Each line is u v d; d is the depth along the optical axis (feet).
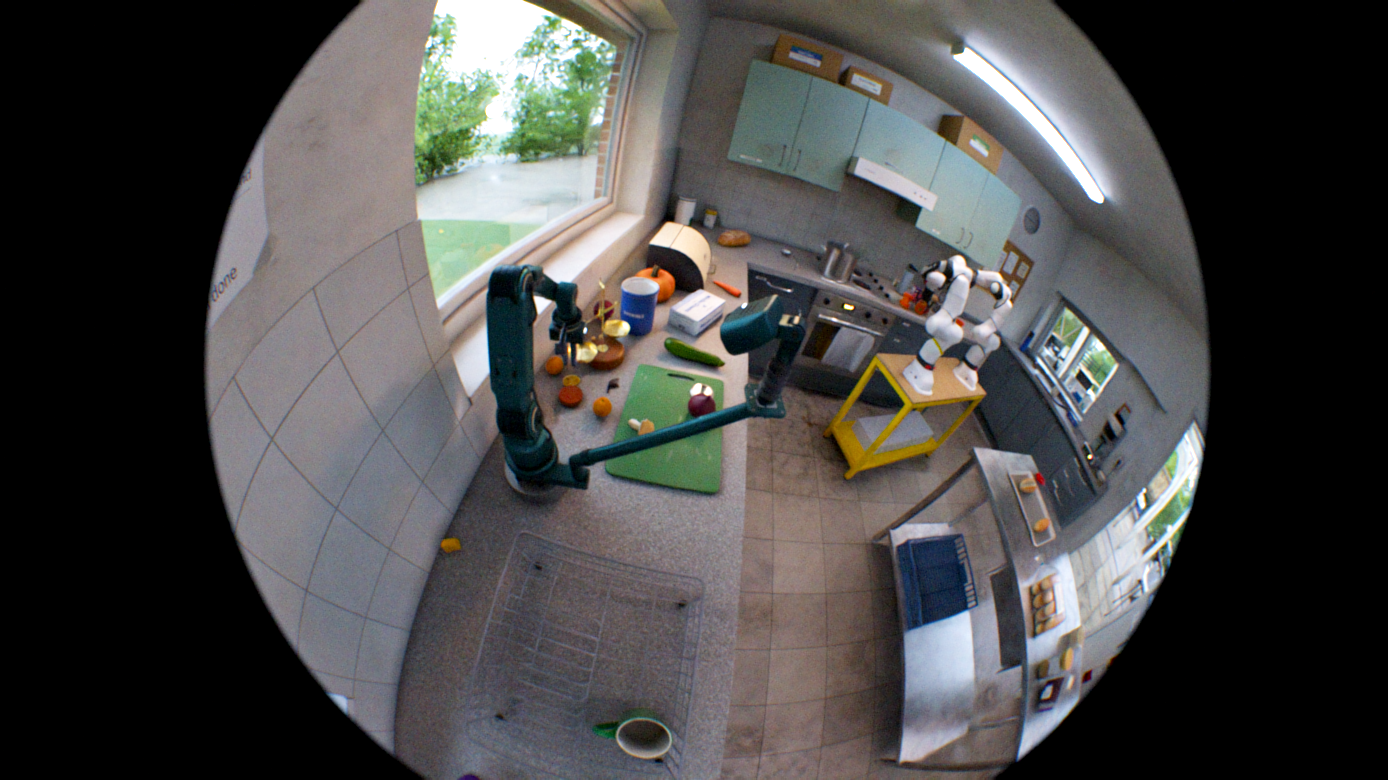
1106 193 1.774
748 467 6.020
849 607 4.016
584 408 2.608
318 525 0.427
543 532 1.737
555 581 1.515
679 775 0.515
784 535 5.019
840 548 4.922
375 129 0.463
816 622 3.798
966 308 7.777
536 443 1.671
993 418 7.890
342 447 0.669
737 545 1.986
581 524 1.861
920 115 4.772
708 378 3.171
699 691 1.157
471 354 2.000
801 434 6.942
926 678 2.346
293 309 0.366
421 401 1.252
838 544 4.984
